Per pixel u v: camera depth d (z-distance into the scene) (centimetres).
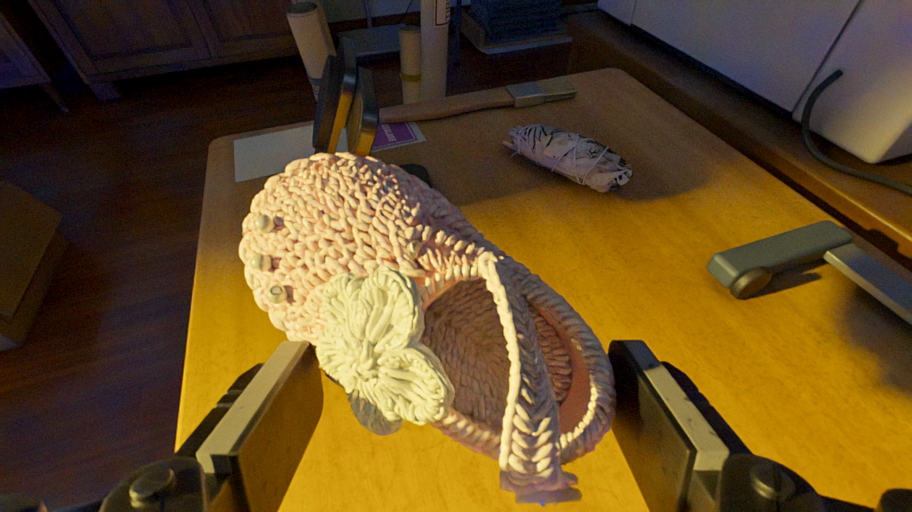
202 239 30.8
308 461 20.3
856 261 27.1
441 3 46.3
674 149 38.2
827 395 22.3
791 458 20.2
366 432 21.2
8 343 104.9
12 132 178.8
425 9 47.0
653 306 26.4
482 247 9.4
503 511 18.8
